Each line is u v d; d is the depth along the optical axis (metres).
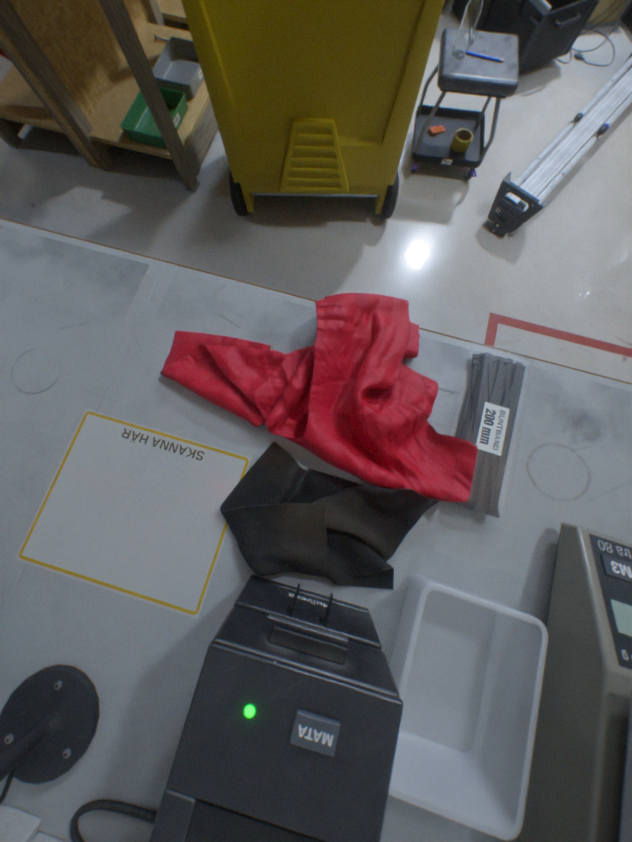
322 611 0.273
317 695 0.184
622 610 0.260
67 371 0.367
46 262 0.400
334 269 1.431
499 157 1.587
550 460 0.348
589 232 1.489
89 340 0.376
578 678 0.254
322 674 0.189
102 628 0.307
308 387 0.352
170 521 0.330
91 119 1.413
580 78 1.718
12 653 0.302
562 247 1.468
